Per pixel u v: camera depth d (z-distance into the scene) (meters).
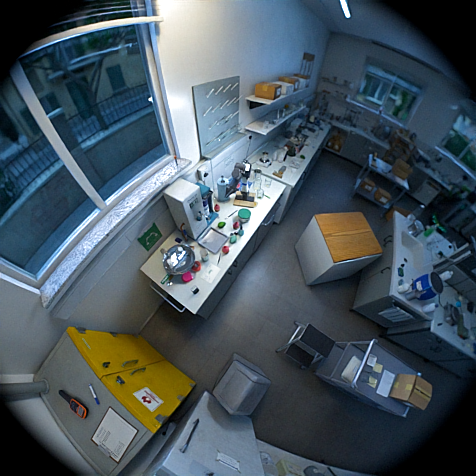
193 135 1.196
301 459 0.967
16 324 0.504
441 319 1.032
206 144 1.351
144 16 0.402
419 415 1.016
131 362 1.087
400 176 2.310
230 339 1.878
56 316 0.737
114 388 0.670
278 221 2.610
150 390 0.902
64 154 0.551
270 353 1.785
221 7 0.582
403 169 2.178
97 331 1.098
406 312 1.238
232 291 2.193
